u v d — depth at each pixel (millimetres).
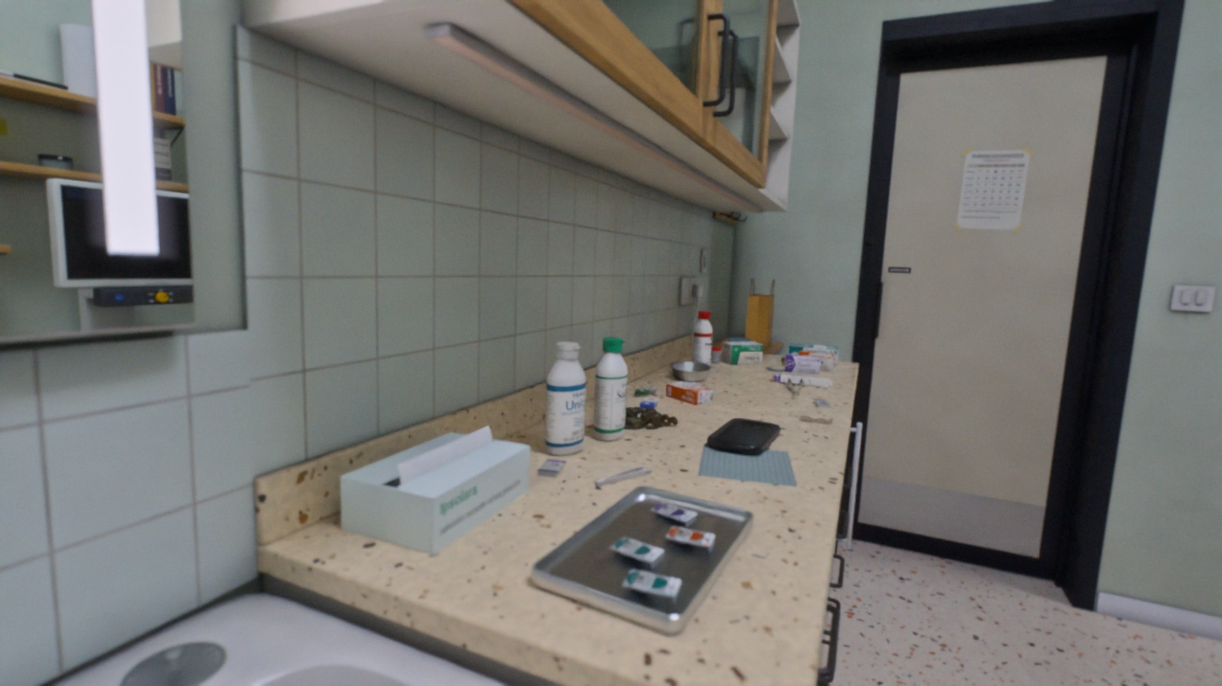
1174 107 1854
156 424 488
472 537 614
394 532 592
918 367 2377
